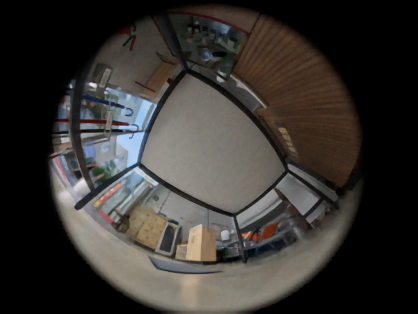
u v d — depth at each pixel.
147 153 0.766
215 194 0.980
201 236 1.138
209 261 0.720
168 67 0.420
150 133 0.678
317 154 0.311
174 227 2.254
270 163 0.797
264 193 0.971
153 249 1.197
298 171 1.351
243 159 0.782
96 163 0.862
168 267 0.213
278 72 0.172
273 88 0.297
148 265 0.137
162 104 0.553
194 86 0.513
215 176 0.866
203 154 0.767
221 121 0.643
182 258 0.993
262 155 0.759
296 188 0.671
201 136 0.699
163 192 3.667
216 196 0.996
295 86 0.163
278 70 0.162
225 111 0.606
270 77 0.239
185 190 0.961
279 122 0.541
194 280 0.105
